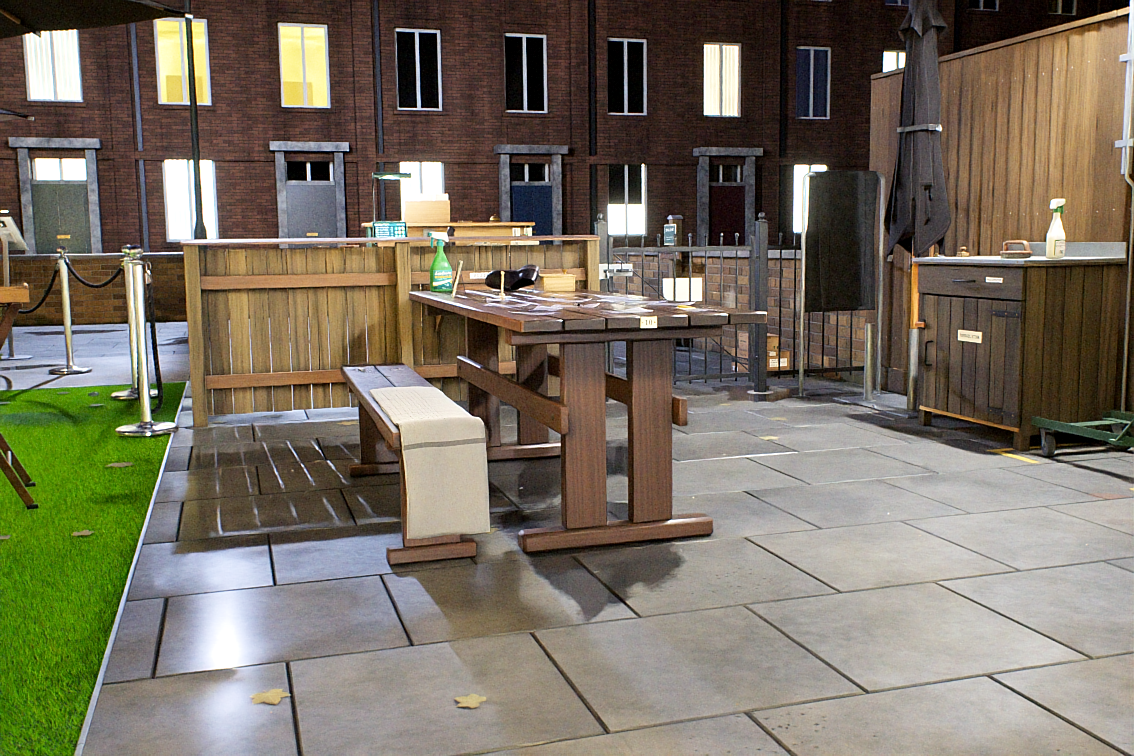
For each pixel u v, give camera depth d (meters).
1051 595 2.965
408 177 7.841
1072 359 4.942
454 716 2.256
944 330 5.361
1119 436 4.359
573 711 2.273
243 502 4.149
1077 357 4.949
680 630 2.733
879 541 3.503
